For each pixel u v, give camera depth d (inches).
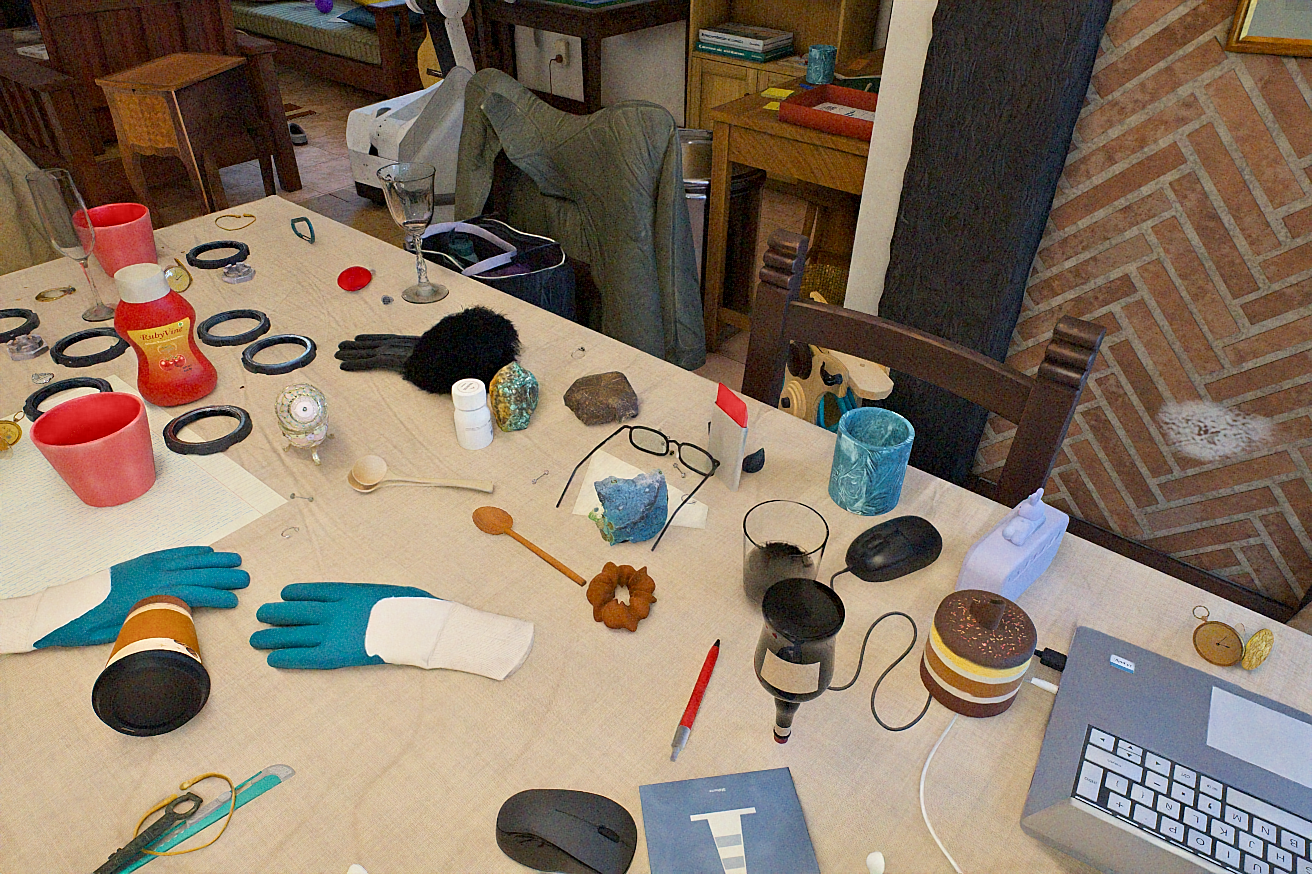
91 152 123.95
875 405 82.68
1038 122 61.98
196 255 58.35
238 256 57.70
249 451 41.12
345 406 44.35
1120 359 70.44
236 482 39.21
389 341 48.02
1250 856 25.36
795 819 25.38
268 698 29.81
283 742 28.43
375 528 36.91
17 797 26.70
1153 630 33.08
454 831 26.07
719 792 26.03
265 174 119.29
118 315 40.62
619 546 36.30
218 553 34.43
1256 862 25.22
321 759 27.95
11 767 27.52
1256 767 27.75
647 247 66.00
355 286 54.27
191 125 103.71
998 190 66.14
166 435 41.05
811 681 25.37
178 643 28.53
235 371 46.87
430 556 35.60
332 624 31.14
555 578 34.72
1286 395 64.06
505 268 63.67
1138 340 68.95
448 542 36.30
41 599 32.33
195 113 104.17
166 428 41.54
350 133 139.50
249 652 31.41
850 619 33.24
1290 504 67.37
